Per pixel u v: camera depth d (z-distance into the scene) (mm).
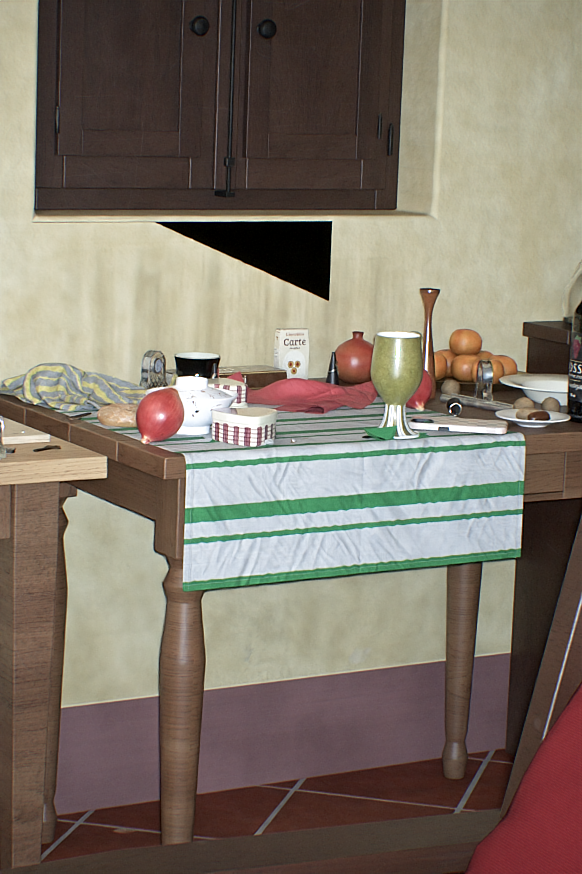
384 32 4179
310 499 3324
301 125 4108
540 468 3622
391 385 3415
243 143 4056
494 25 4176
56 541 3228
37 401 3618
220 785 4132
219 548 3258
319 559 3348
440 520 3450
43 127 3861
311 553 3339
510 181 4250
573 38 4273
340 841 2134
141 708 4021
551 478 3637
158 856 2064
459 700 4224
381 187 4229
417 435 3446
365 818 4013
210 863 2053
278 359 3955
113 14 3883
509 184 4250
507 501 3511
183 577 3235
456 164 4182
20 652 3231
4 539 3223
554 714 2200
